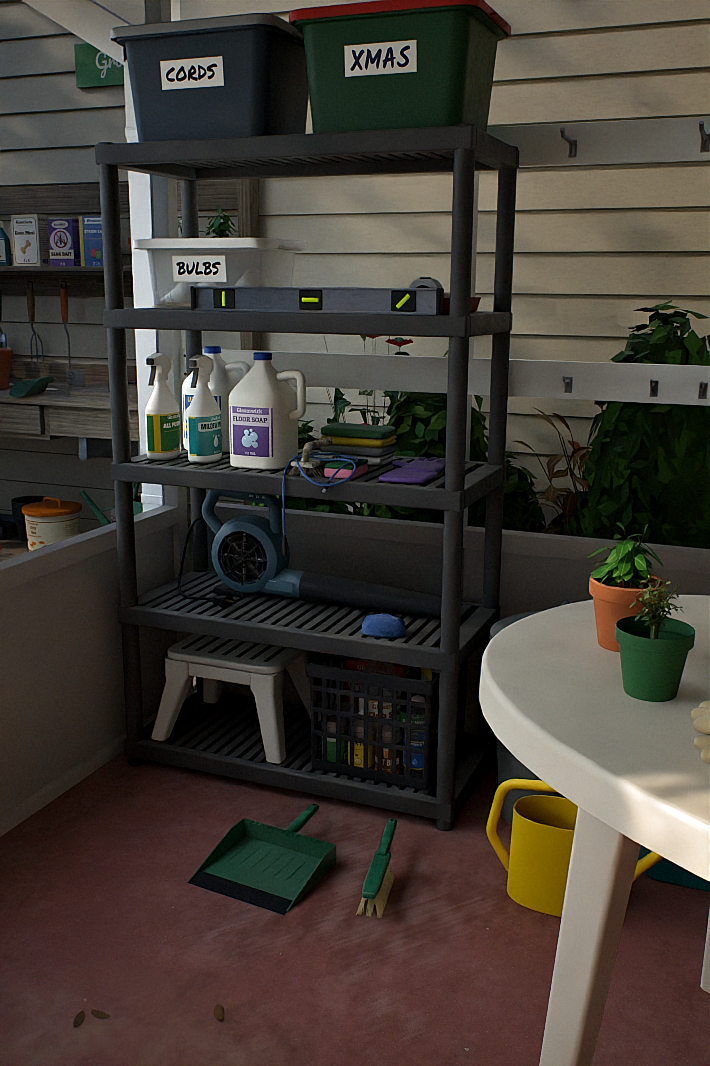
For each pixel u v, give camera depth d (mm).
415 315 2160
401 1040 1734
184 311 2363
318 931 2024
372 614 2568
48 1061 1681
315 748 2534
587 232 3261
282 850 2308
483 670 1447
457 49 2083
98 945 1976
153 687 2944
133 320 2417
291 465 2367
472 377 2566
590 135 2342
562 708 1301
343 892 2155
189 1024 1767
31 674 2436
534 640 1551
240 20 2205
